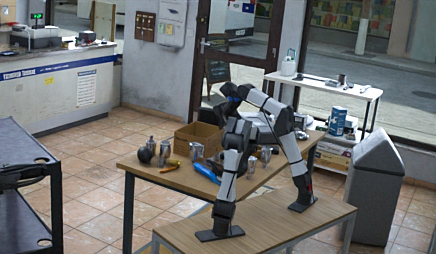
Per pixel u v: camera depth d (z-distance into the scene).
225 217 1.929
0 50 4.809
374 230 3.608
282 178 4.777
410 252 3.601
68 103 5.394
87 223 3.577
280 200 2.308
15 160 1.928
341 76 4.854
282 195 2.364
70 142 5.126
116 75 6.406
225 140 1.877
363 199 3.562
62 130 5.448
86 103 5.653
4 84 4.558
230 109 2.384
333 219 2.169
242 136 1.872
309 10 5.180
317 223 2.118
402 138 4.984
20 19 7.058
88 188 4.136
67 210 3.728
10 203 2.363
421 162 4.843
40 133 5.161
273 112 2.249
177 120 6.199
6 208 2.310
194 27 5.808
